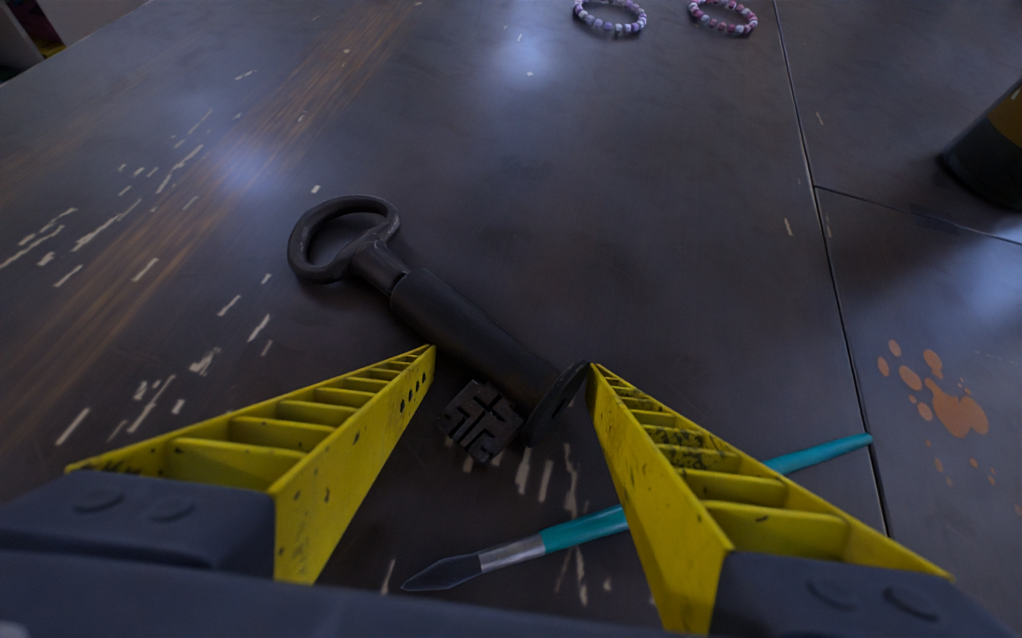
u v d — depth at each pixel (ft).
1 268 0.584
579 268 0.720
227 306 0.598
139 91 0.811
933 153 1.076
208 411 0.520
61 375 0.520
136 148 0.733
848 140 1.055
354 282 0.646
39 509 0.167
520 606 0.456
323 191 0.737
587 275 0.714
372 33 1.030
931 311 0.776
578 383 0.533
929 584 0.177
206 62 0.885
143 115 0.778
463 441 0.486
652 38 1.211
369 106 0.878
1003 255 0.891
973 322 0.775
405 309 0.566
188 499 0.178
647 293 0.710
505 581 0.467
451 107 0.913
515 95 0.969
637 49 1.164
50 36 4.704
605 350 0.640
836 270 0.801
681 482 0.245
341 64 0.944
